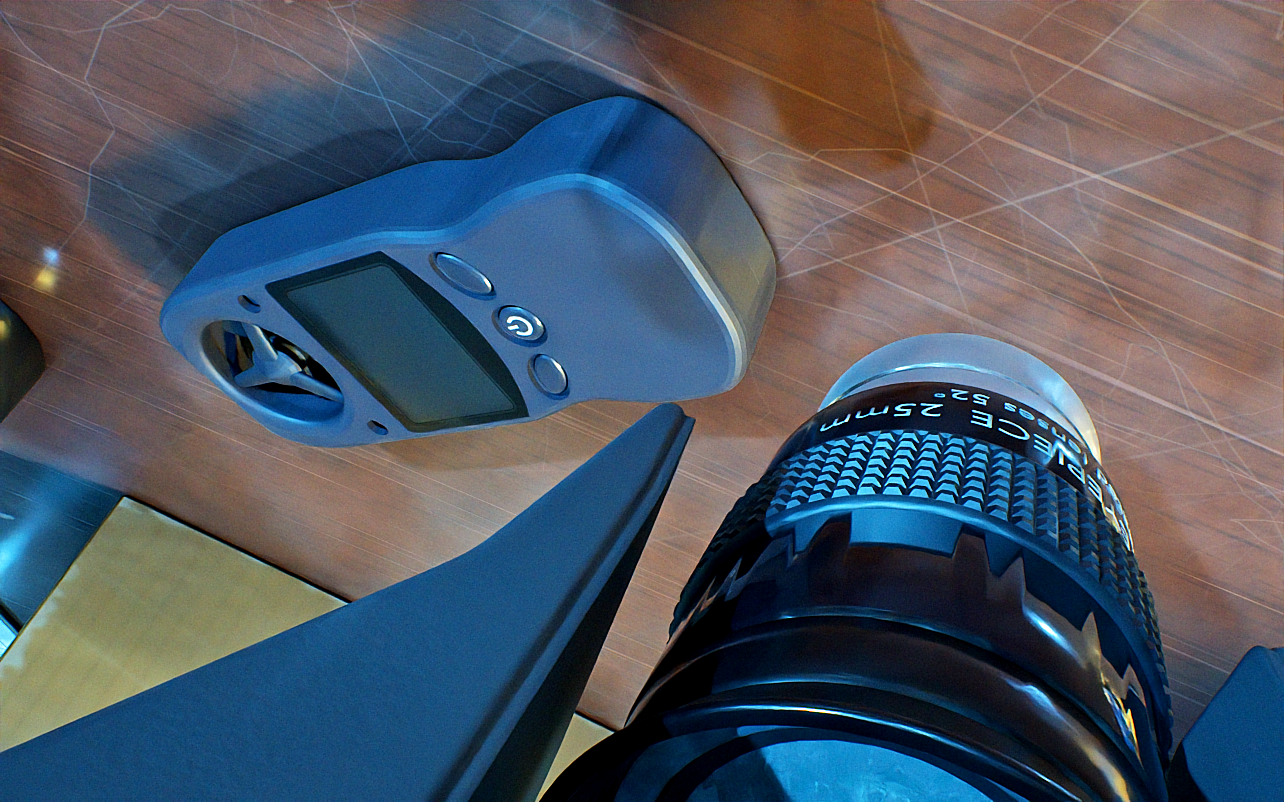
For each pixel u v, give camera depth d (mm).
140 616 327
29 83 202
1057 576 75
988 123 145
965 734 55
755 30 145
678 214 152
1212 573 203
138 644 323
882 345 184
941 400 97
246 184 204
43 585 447
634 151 153
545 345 179
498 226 160
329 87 178
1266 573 198
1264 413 169
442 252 171
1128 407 177
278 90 182
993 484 82
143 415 295
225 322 220
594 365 179
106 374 283
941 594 68
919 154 152
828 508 80
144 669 321
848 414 99
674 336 167
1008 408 97
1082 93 138
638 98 160
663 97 158
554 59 159
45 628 316
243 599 340
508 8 155
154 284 242
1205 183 142
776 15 142
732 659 65
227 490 316
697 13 146
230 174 204
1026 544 76
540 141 161
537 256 163
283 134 190
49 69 197
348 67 173
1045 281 162
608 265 159
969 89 142
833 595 68
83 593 324
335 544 322
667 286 159
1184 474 185
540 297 170
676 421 78
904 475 82
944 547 73
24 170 224
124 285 246
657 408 79
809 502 81
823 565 72
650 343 170
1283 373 162
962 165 151
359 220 179
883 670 61
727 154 163
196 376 269
